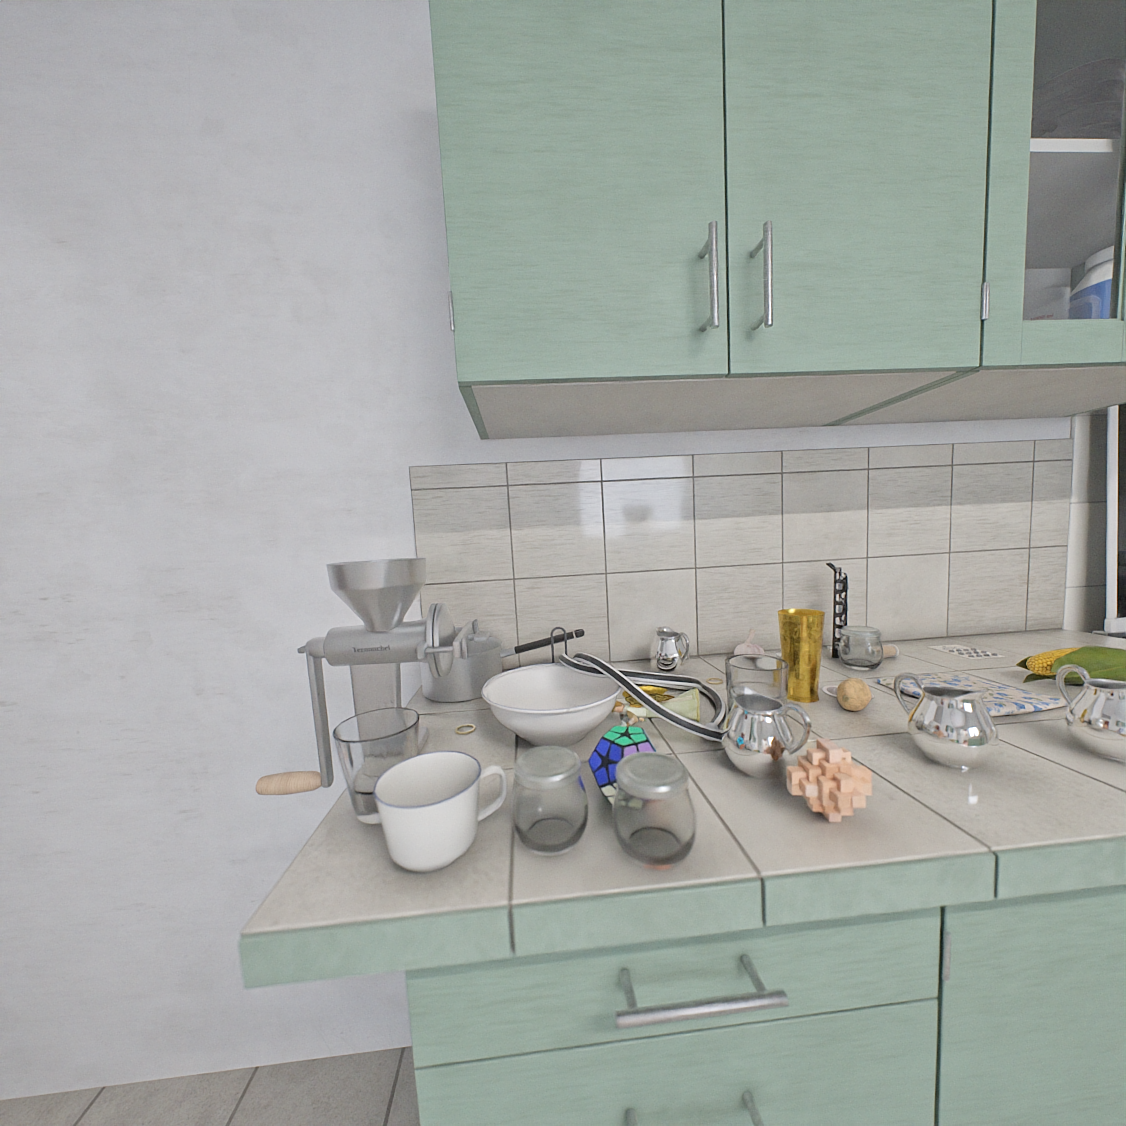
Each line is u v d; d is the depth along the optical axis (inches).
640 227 22.69
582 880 13.68
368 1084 37.08
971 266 24.17
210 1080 37.99
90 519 33.71
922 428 37.98
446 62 21.32
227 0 31.22
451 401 34.88
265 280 33.07
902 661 33.46
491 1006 14.95
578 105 21.93
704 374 23.68
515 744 23.26
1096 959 16.64
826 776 15.37
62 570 33.89
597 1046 15.42
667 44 21.98
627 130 22.21
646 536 36.65
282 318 33.40
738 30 22.17
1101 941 16.59
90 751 35.30
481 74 21.48
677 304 23.19
